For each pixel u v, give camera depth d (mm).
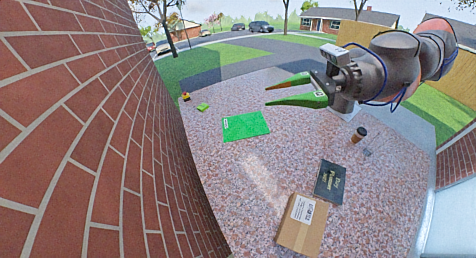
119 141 287
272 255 324
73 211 95
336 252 297
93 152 181
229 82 1260
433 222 571
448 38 138
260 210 440
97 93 244
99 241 109
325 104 208
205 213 707
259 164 586
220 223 412
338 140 638
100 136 217
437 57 138
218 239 619
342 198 408
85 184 136
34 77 79
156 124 669
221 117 857
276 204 451
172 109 1393
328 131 692
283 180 519
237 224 408
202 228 530
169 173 544
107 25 351
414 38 120
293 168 554
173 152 759
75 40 174
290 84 302
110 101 299
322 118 776
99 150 200
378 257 245
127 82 459
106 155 217
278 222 402
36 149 73
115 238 138
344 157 558
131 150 331
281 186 501
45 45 95
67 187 102
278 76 1289
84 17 205
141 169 341
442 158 916
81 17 192
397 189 389
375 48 171
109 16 376
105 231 128
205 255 384
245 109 900
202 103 971
